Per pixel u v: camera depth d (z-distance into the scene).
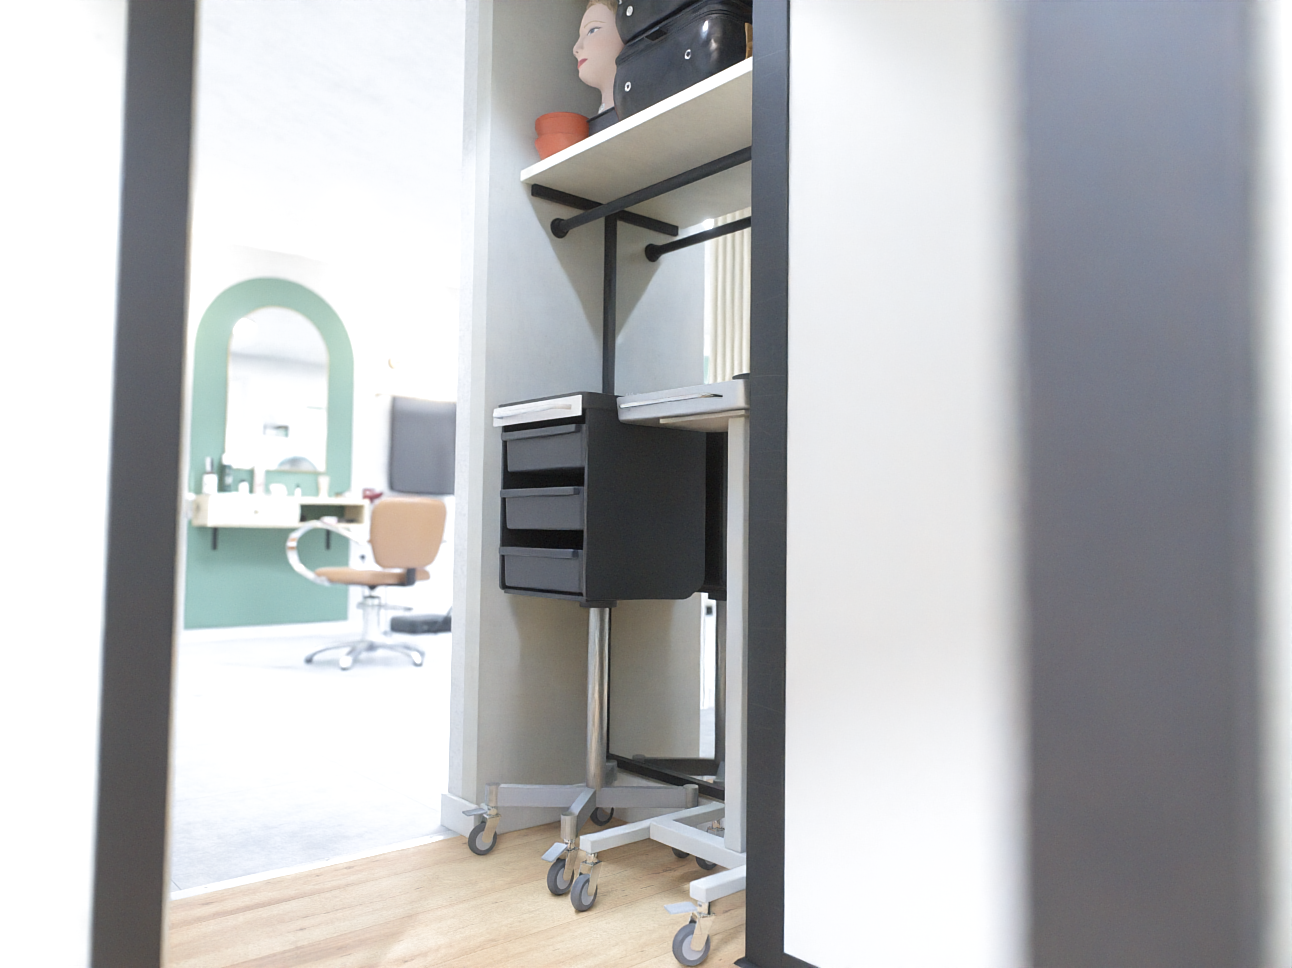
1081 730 0.175
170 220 0.888
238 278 5.525
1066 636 0.177
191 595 5.292
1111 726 0.171
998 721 1.175
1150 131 0.170
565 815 1.748
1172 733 0.163
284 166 4.344
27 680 0.817
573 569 1.807
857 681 1.336
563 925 1.599
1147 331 0.169
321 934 1.551
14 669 0.811
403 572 4.585
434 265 5.959
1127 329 0.171
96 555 0.854
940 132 1.271
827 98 1.419
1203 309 0.162
